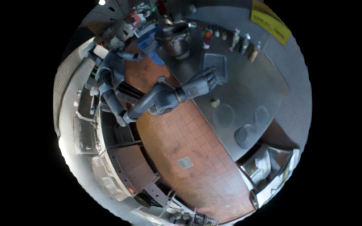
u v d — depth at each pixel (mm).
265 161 460
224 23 350
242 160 816
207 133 1145
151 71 1826
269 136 499
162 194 678
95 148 622
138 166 857
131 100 776
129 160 802
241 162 810
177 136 1257
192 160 1079
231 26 324
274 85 265
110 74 327
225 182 753
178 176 1033
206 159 1026
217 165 938
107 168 542
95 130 822
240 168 615
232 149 291
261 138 704
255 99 311
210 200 622
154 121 1440
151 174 924
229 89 371
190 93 270
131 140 1199
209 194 719
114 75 386
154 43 440
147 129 1440
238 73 375
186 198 781
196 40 537
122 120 352
